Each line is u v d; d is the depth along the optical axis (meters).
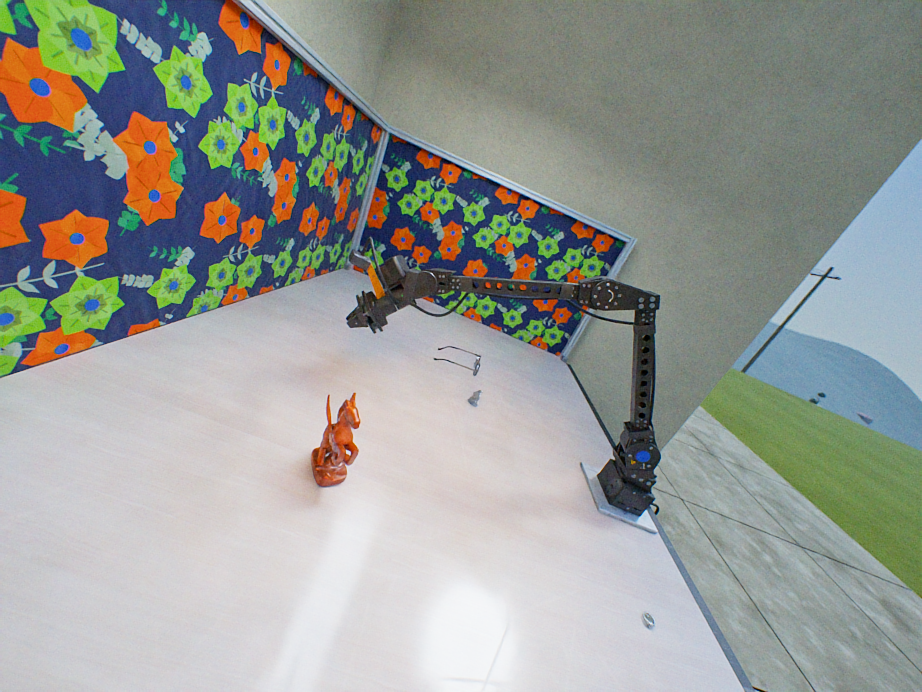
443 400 0.908
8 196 0.415
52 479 0.399
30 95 0.398
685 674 0.497
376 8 1.174
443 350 1.211
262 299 1.007
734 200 1.462
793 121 1.342
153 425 0.511
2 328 0.461
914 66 1.252
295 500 0.495
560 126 1.409
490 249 1.571
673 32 1.269
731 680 0.518
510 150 1.456
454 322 1.553
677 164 1.428
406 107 1.426
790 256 1.528
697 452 3.698
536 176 1.486
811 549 2.773
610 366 1.800
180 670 0.308
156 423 0.515
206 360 0.681
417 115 1.434
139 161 0.543
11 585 0.313
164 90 0.537
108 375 0.557
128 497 0.414
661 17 1.255
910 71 1.258
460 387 1.013
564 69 1.336
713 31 1.259
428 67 1.368
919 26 1.210
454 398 0.941
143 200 0.574
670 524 2.293
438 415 0.836
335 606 0.399
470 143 1.458
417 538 0.519
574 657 0.456
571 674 0.436
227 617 0.353
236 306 0.912
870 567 2.909
